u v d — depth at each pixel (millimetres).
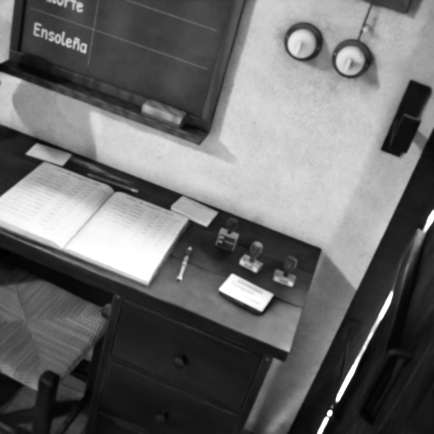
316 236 1797
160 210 1737
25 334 1726
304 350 1992
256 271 1630
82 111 1835
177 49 1647
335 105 1608
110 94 1754
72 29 1708
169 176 1851
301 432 2157
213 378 1572
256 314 1509
